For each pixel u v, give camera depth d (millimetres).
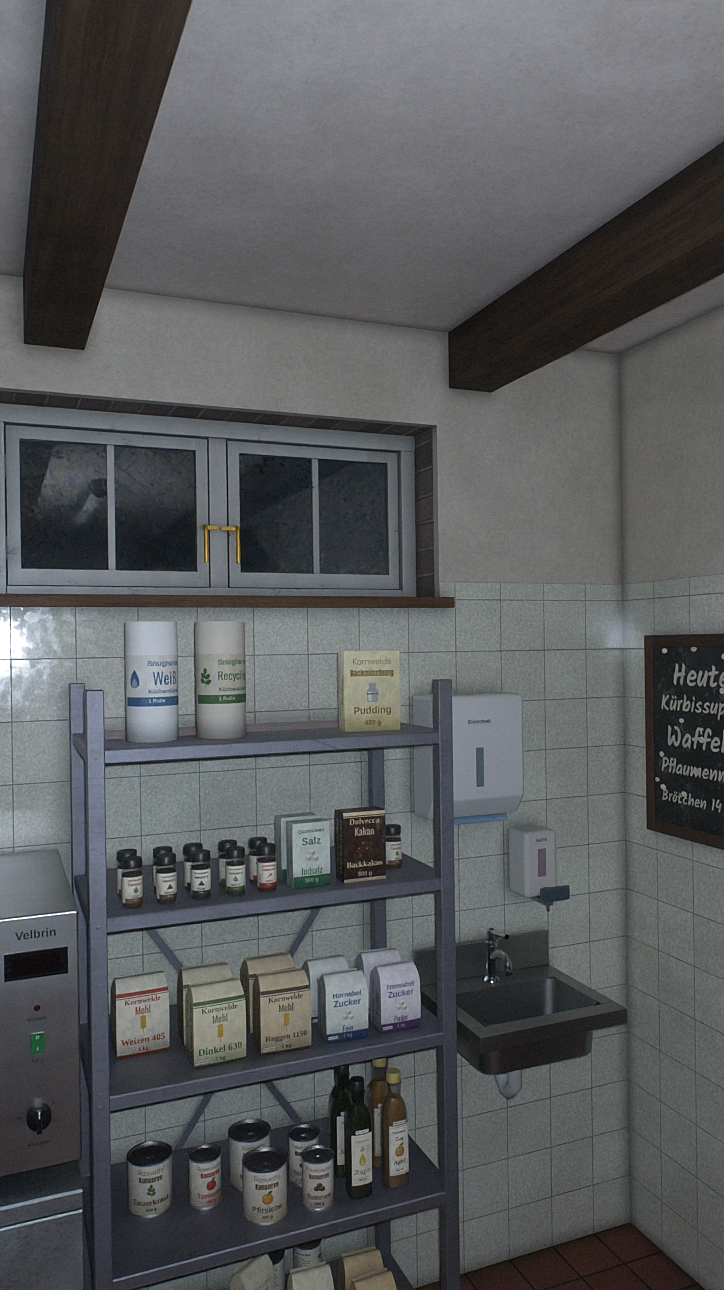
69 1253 1653
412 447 2759
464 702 2503
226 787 2387
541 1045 2365
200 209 1874
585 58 1406
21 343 2202
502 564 2703
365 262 2145
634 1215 2849
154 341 2321
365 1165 2101
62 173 1417
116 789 2282
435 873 2146
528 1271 2651
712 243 1700
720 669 2454
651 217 1826
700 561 2547
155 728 1955
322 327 2492
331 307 2428
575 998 2537
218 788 2379
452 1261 2126
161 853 1961
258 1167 2033
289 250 2074
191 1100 2350
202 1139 2361
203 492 2539
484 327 2444
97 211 1542
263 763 2424
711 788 2491
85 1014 2207
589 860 2814
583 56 1401
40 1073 1669
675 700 2617
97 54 1134
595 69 1434
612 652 2848
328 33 1341
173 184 1771
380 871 2117
